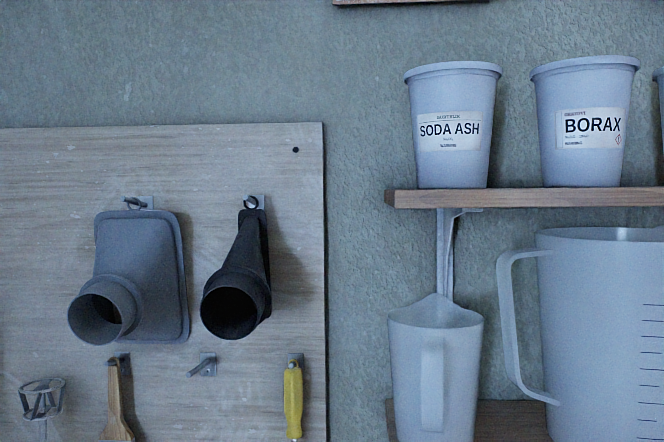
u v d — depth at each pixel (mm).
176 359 779
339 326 778
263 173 753
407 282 767
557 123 593
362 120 756
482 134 598
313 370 766
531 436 653
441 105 590
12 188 778
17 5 778
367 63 751
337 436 789
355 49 751
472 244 758
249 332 599
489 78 593
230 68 764
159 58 770
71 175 771
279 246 758
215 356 773
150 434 789
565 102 583
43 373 794
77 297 611
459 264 761
